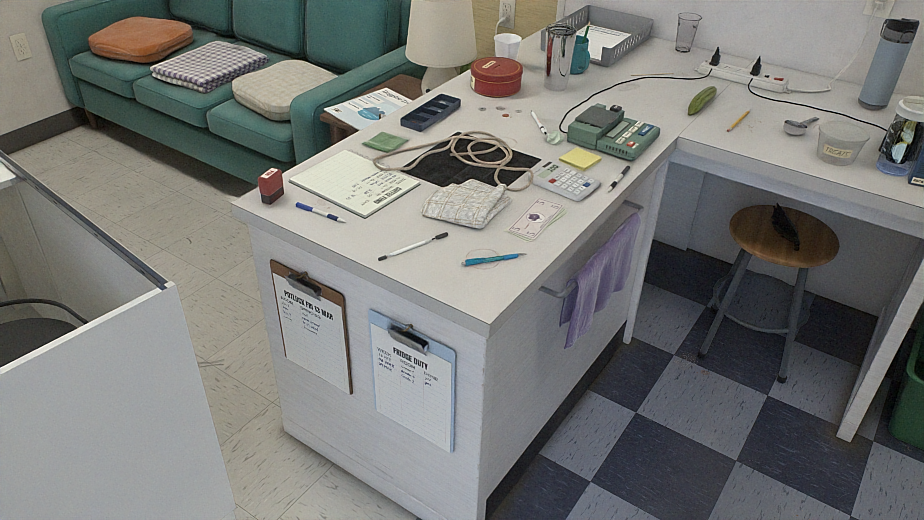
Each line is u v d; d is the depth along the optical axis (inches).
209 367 92.24
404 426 67.90
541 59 93.92
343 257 59.74
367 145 74.21
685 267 110.58
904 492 79.06
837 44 88.66
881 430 85.90
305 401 77.80
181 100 116.37
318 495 77.54
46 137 139.28
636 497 78.00
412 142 75.37
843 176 71.26
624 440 84.09
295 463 80.77
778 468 81.32
